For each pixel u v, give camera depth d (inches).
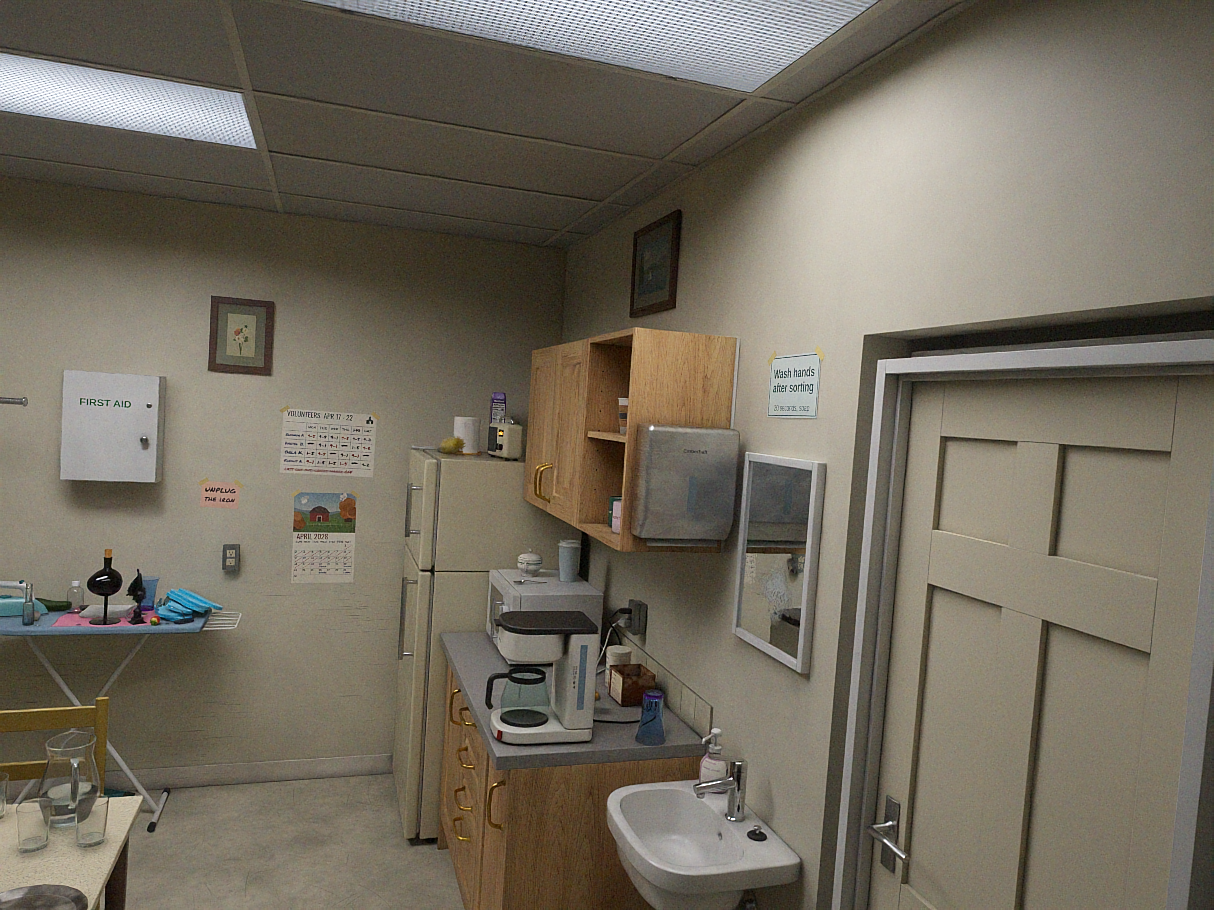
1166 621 48.13
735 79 78.51
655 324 119.88
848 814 71.64
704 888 74.03
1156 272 47.02
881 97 71.90
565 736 93.36
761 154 91.99
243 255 149.57
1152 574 49.67
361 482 158.63
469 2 66.98
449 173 118.12
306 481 155.57
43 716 93.32
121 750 149.14
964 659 63.76
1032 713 56.83
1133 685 50.48
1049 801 55.82
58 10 73.87
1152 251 47.31
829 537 76.16
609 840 93.84
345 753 161.28
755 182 93.01
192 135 107.64
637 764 94.24
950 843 64.24
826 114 79.97
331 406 156.00
